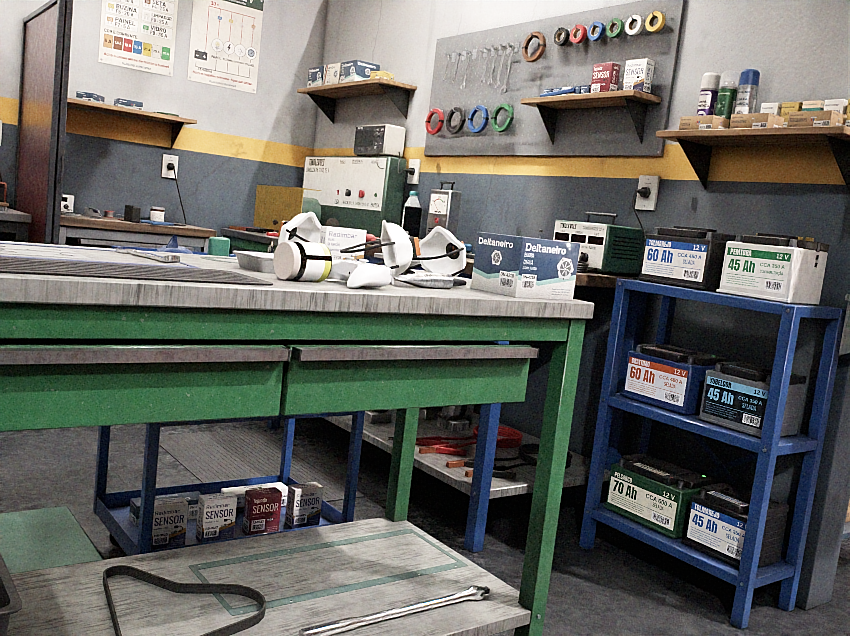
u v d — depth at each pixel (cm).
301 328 130.5
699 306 269.1
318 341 188.5
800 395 230.2
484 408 249.4
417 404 147.1
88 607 155.5
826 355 228.3
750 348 254.0
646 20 282.1
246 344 126.5
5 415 106.4
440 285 158.5
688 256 243.0
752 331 253.6
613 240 272.3
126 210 390.9
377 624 161.6
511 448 304.7
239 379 125.4
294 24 463.9
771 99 250.1
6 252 132.2
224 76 444.5
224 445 332.9
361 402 139.7
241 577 175.2
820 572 239.7
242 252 159.1
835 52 234.5
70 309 109.1
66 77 329.8
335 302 131.7
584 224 278.8
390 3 420.7
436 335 147.2
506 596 180.6
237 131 454.3
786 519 234.3
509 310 154.9
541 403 327.0
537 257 161.1
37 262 118.8
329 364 134.6
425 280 155.7
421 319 144.6
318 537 201.3
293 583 175.1
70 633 145.9
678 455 274.5
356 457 225.5
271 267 150.6
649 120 286.9
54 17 334.1
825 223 235.8
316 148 481.0
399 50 413.2
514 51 341.6
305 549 193.1
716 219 264.6
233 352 121.5
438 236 179.3
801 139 229.0
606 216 301.8
